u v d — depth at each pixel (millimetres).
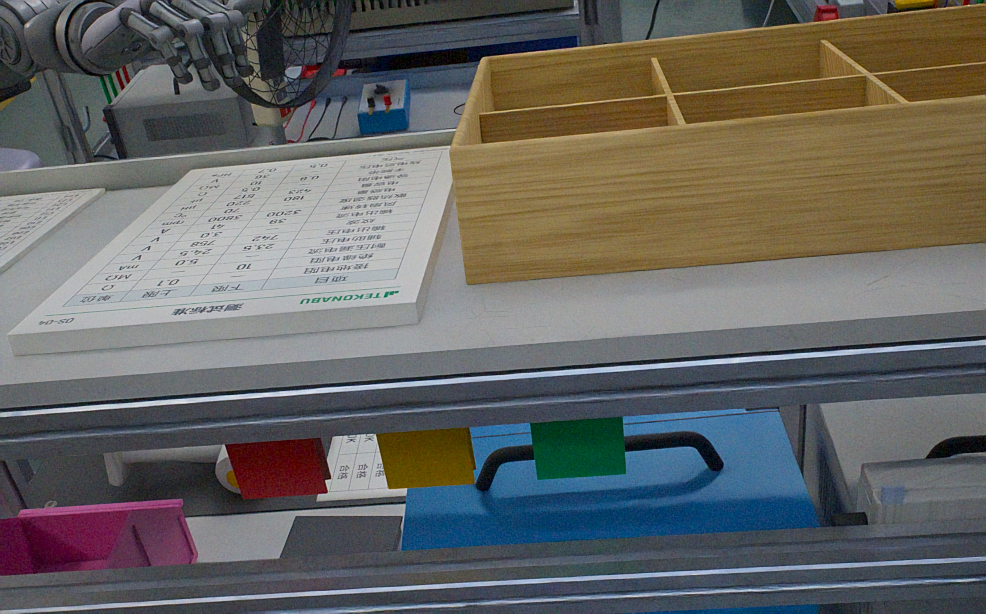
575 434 575
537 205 544
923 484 582
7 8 932
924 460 597
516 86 763
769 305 499
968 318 473
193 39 831
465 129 573
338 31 1958
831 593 571
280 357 508
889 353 484
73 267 666
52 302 577
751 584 569
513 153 533
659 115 645
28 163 1445
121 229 730
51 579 622
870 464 600
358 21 2633
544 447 581
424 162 756
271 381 508
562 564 593
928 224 537
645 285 538
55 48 920
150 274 601
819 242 544
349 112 2556
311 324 529
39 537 966
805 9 3529
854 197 533
